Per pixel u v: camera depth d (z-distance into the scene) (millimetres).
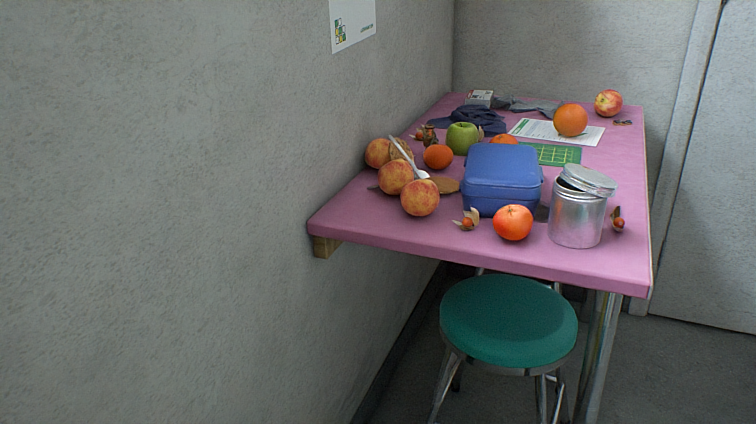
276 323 961
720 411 1513
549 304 1226
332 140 1056
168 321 700
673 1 1480
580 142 1309
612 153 1245
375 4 1148
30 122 492
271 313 939
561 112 1307
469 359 1149
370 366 1475
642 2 1509
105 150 571
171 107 648
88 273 574
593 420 964
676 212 1707
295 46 882
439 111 1575
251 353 899
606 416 1506
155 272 665
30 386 533
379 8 1170
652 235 1750
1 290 491
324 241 1028
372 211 1024
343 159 1116
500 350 1110
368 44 1145
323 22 955
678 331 1809
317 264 1077
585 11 1571
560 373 1373
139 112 605
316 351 1135
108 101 565
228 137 757
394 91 1329
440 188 1075
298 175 954
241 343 866
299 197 969
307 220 1010
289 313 1000
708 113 1560
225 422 858
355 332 1330
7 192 482
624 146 1281
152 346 680
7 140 476
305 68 921
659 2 1493
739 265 1701
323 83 988
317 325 1121
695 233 1712
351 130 1131
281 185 906
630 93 1615
